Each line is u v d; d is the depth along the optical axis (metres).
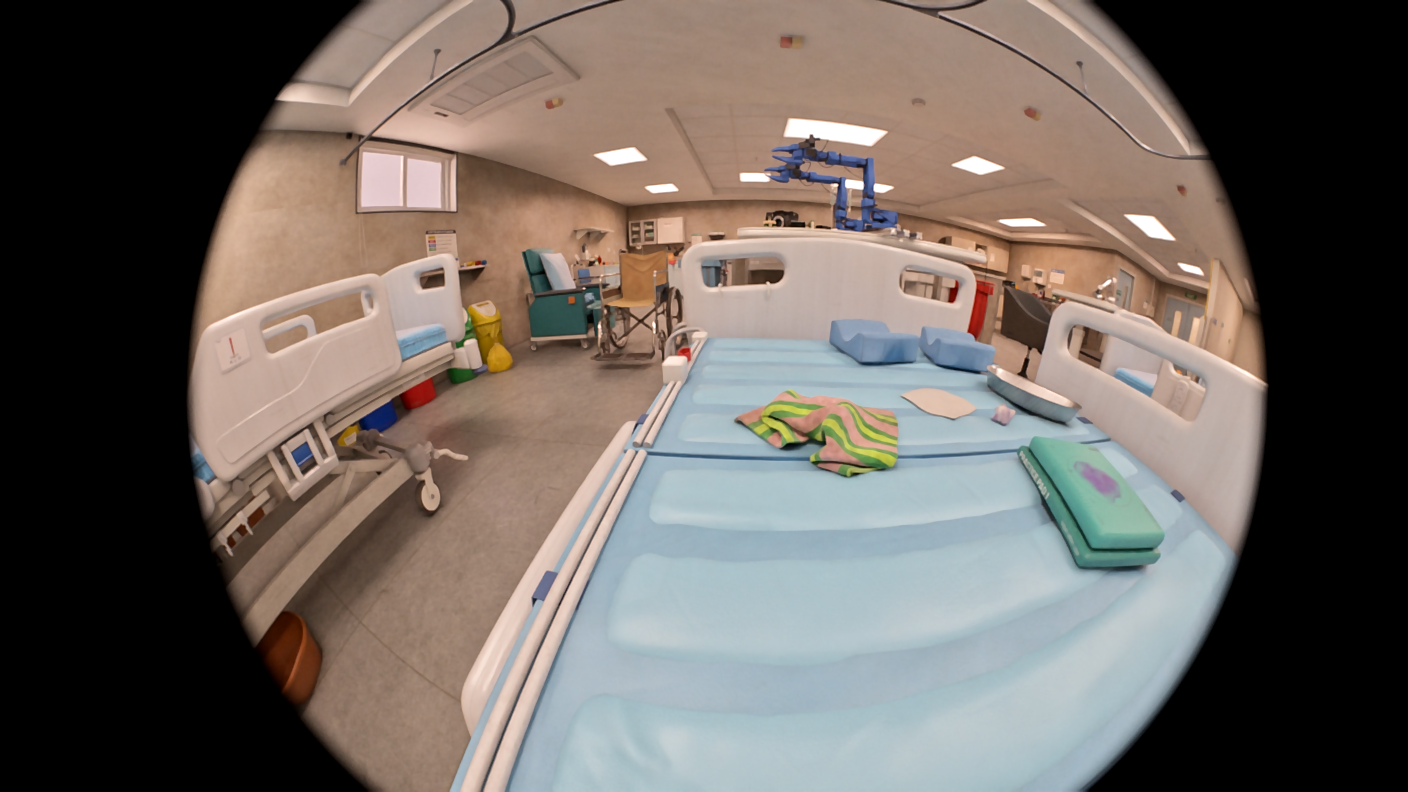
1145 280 2.610
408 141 1.211
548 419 1.641
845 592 0.170
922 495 0.246
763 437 0.351
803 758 0.077
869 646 0.134
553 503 1.030
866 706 0.101
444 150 1.650
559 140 2.355
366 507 0.567
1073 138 0.955
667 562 0.200
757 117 2.520
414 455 0.796
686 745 0.086
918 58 0.992
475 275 2.536
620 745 0.081
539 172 3.168
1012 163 2.113
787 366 0.585
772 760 0.078
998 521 0.206
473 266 2.313
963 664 0.107
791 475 0.288
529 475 1.169
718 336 0.890
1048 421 0.352
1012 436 0.328
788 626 0.150
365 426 1.263
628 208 6.575
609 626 0.150
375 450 0.920
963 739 0.063
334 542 0.401
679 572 0.190
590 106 1.810
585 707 0.099
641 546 0.214
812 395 0.456
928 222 6.126
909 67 1.118
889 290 0.796
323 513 0.624
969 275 0.745
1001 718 0.063
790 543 0.218
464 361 0.950
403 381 0.702
